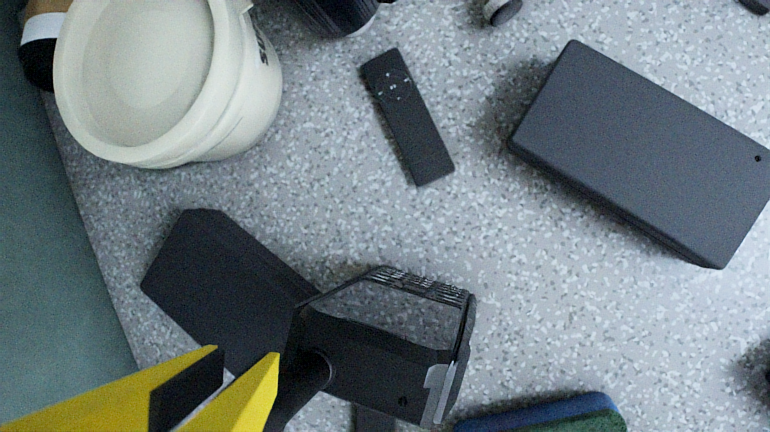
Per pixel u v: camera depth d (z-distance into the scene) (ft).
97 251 1.081
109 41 0.813
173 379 0.271
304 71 0.966
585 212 0.833
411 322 0.544
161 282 0.890
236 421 0.212
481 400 0.866
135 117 0.793
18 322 0.835
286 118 0.973
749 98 0.771
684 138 0.685
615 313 0.816
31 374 0.811
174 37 0.775
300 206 0.960
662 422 0.790
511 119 0.868
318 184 0.952
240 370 0.846
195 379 0.298
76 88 0.810
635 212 0.699
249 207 0.987
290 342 0.498
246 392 0.255
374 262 0.921
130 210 1.060
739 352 0.764
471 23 0.889
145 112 0.788
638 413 0.800
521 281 0.856
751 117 0.770
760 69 0.767
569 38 0.846
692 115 0.682
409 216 0.908
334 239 0.941
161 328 1.033
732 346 0.767
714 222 0.671
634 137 0.702
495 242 0.869
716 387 0.771
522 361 0.851
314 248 0.951
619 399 0.809
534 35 0.861
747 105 0.772
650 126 0.697
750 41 0.772
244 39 0.758
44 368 0.841
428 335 0.508
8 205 0.926
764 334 0.755
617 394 0.810
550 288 0.844
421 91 0.909
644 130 0.699
